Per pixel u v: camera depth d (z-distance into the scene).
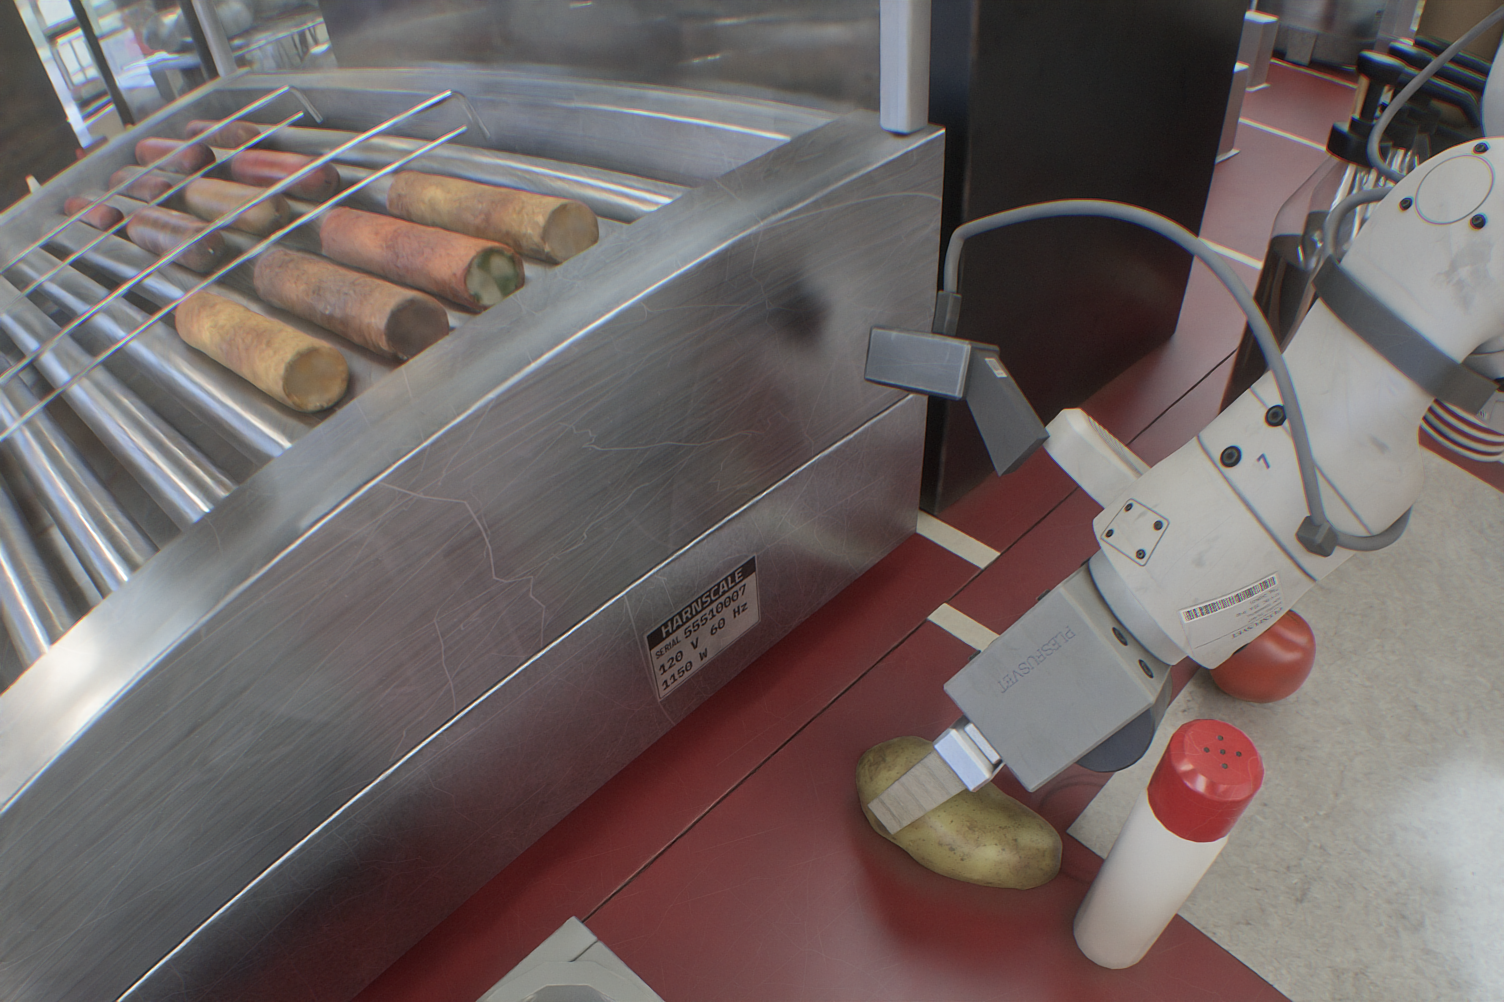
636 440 0.317
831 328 0.350
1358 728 0.446
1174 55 0.415
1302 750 0.443
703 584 0.399
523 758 0.383
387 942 0.388
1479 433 0.547
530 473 0.292
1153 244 0.545
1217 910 0.402
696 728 0.492
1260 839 0.419
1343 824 0.417
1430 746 0.434
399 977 0.433
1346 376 0.229
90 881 0.256
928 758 0.358
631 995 0.314
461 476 0.273
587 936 0.328
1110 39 0.369
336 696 0.291
